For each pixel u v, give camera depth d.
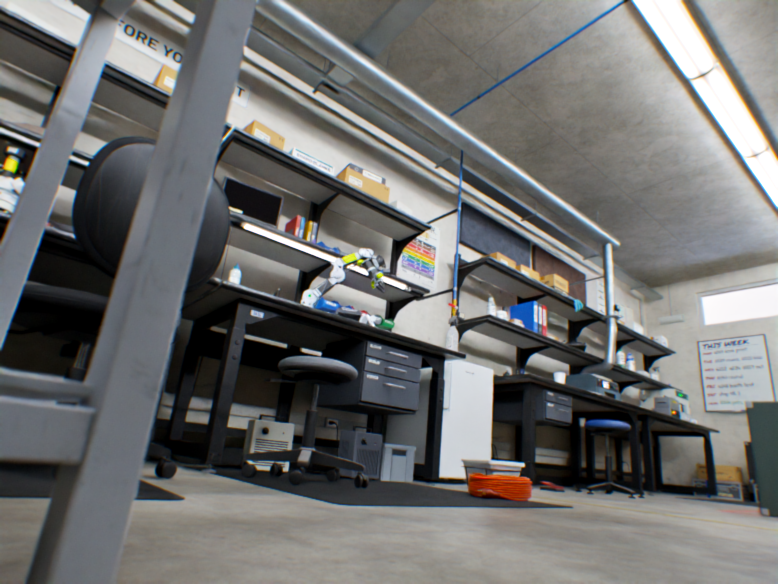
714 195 4.681
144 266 0.293
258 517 0.848
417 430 3.147
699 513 2.202
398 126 3.831
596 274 6.220
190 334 2.551
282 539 0.665
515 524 1.112
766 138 3.864
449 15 3.063
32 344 2.238
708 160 4.188
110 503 0.261
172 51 2.970
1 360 2.153
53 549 0.243
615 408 4.171
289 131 3.447
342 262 2.653
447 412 3.074
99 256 1.199
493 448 4.212
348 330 2.453
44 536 0.254
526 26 3.088
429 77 3.580
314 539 0.689
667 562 0.766
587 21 3.013
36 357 2.238
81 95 0.683
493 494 1.890
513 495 1.926
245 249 2.874
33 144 1.964
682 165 4.287
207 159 0.338
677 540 1.076
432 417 2.742
